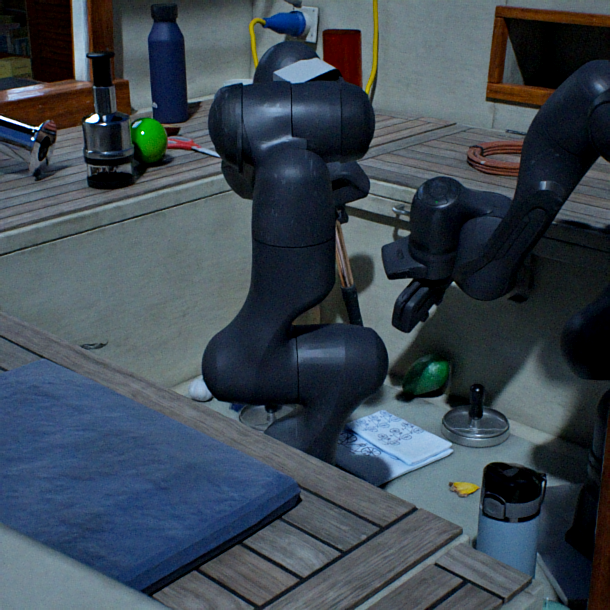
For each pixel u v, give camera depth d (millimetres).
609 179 2086
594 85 1458
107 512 947
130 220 2044
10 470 1013
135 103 2788
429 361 2120
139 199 2047
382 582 929
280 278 1389
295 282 1388
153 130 2173
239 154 1389
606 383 1907
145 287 2113
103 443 1058
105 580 377
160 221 2097
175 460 1027
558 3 2345
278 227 1362
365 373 1458
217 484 998
